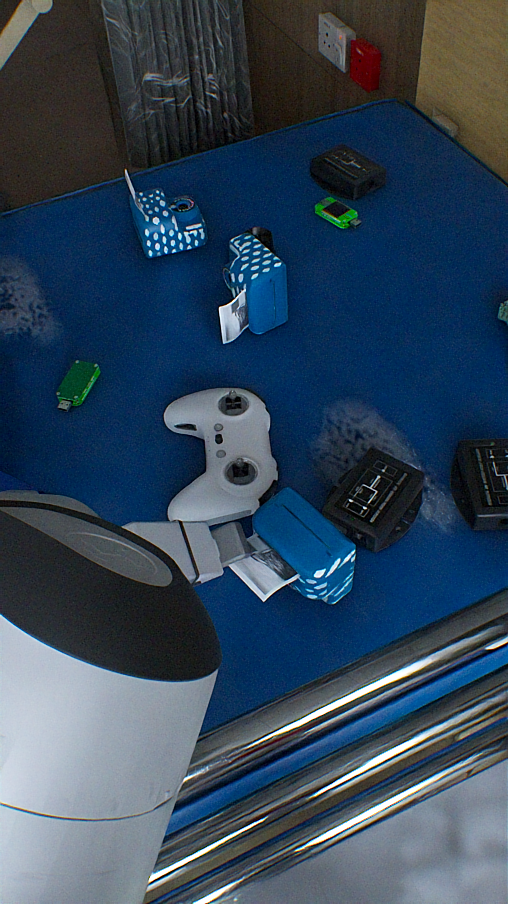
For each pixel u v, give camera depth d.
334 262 1.055
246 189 1.165
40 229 1.140
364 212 1.120
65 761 0.230
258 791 0.537
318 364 0.941
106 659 0.232
